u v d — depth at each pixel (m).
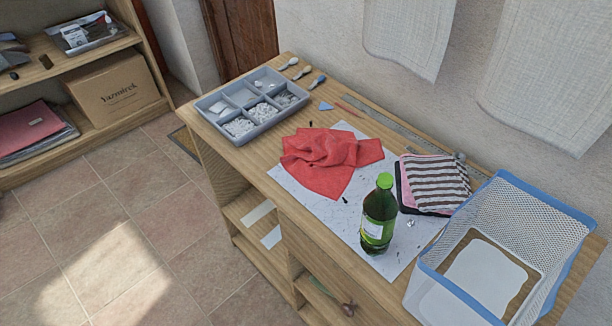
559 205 0.642
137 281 1.567
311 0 1.103
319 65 1.242
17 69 1.708
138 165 1.973
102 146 2.065
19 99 1.992
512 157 0.889
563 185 0.835
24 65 1.728
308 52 1.249
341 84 1.150
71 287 1.561
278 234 1.353
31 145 1.869
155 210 1.790
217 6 1.902
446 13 0.700
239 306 1.492
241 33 1.888
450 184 0.832
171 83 2.417
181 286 1.549
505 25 0.639
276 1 1.230
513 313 0.704
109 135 2.067
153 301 1.512
